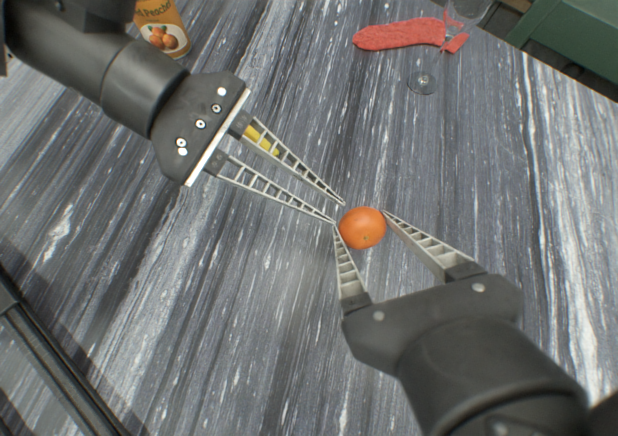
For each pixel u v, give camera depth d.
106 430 0.257
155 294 0.319
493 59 0.468
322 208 0.363
